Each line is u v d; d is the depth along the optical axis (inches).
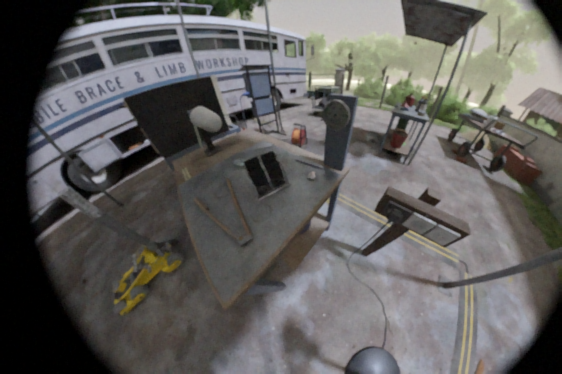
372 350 15.37
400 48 344.08
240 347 16.21
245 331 18.90
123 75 40.83
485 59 174.97
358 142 89.32
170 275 25.39
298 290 26.69
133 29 32.65
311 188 17.56
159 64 55.20
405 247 33.03
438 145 88.90
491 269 20.99
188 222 12.95
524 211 31.44
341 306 23.49
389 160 70.68
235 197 15.55
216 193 16.91
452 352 10.91
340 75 201.45
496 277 11.53
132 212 40.54
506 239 25.74
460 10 19.11
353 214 44.00
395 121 136.76
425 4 24.34
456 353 10.39
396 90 220.65
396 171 62.45
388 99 248.98
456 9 19.69
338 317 21.69
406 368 11.54
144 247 21.91
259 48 171.62
